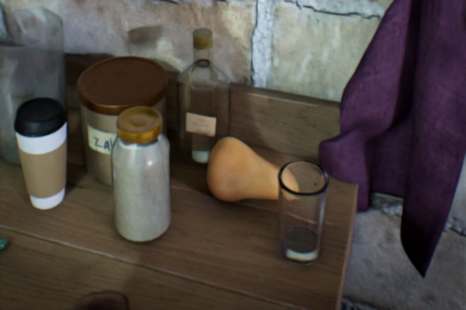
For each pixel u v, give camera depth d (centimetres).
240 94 95.0
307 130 93.2
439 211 82.0
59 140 82.8
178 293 73.4
